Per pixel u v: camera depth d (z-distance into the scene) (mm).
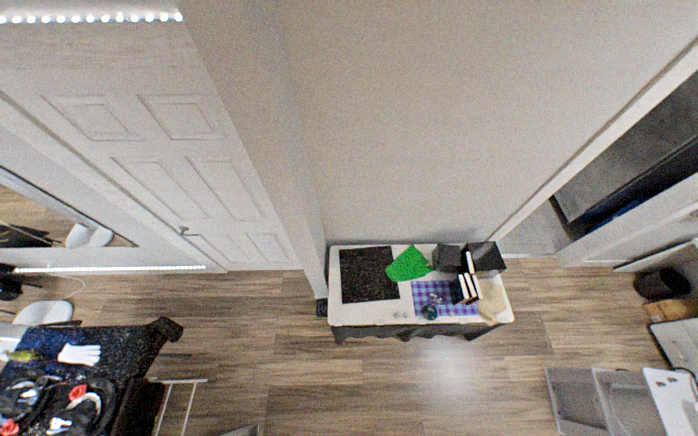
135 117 1010
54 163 1220
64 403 1406
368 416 1970
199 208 1585
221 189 1422
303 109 989
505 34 776
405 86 914
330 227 1818
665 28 769
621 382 1531
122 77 872
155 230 1776
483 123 1060
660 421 1304
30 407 1374
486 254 1670
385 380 2092
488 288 1732
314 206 1387
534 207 1598
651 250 2289
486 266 1627
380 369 2133
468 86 918
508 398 2028
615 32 776
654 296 2346
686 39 796
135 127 1051
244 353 2197
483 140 1139
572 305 2400
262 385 2076
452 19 740
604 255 2376
